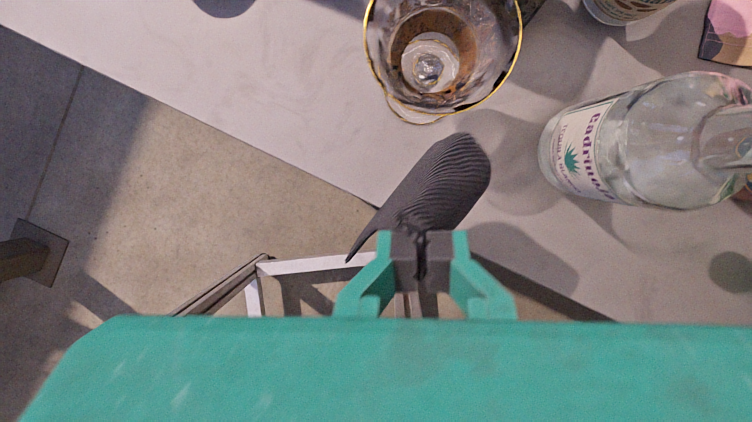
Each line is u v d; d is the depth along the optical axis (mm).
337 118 418
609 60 401
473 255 1277
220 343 120
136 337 123
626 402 99
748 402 98
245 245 1302
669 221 417
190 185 1286
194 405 107
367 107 415
